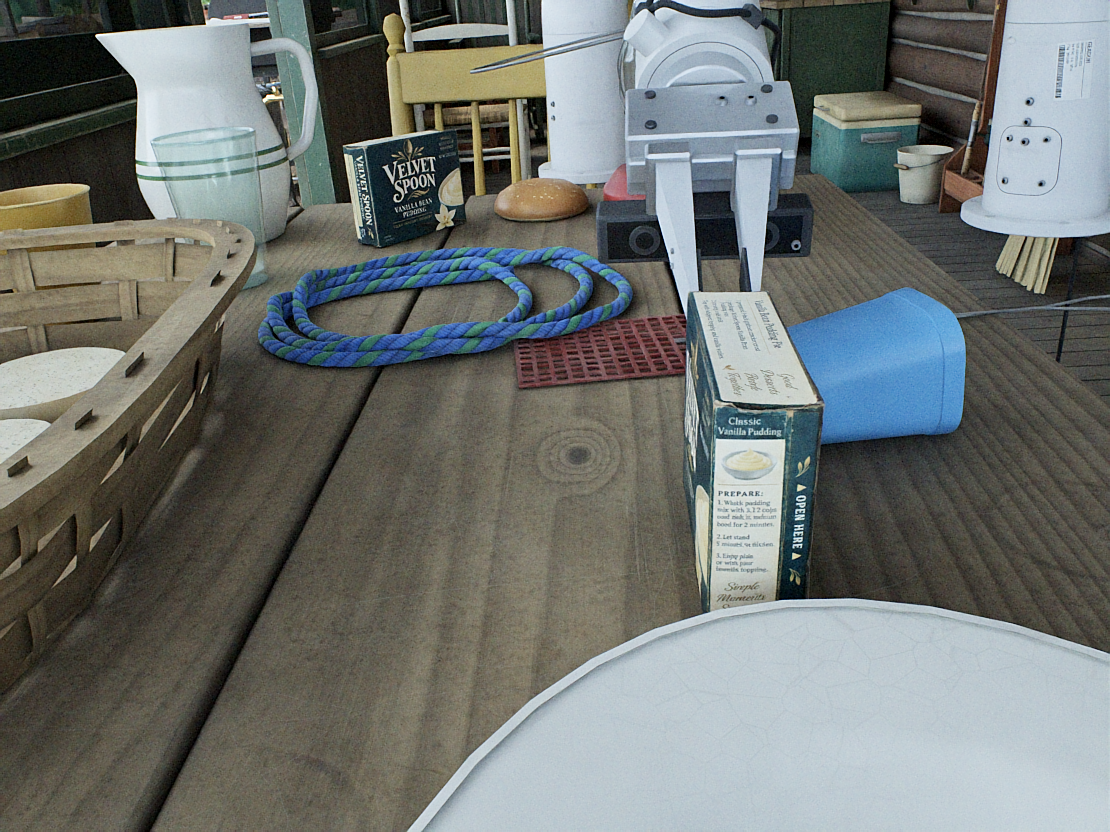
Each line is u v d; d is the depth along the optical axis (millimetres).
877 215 3807
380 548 387
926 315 419
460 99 1415
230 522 414
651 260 553
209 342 482
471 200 1007
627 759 241
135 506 397
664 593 346
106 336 610
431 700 302
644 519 394
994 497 391
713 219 535
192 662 327
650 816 227
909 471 415
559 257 734
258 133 846
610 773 237
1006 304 2754
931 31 4331
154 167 827
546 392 523
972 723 246
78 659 333
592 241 817
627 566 363
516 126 1424
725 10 487
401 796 267
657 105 479
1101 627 312
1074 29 683
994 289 2883
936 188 3901
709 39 487
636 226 541
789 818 235
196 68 803
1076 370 2295
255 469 459
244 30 829
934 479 408
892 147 4122
